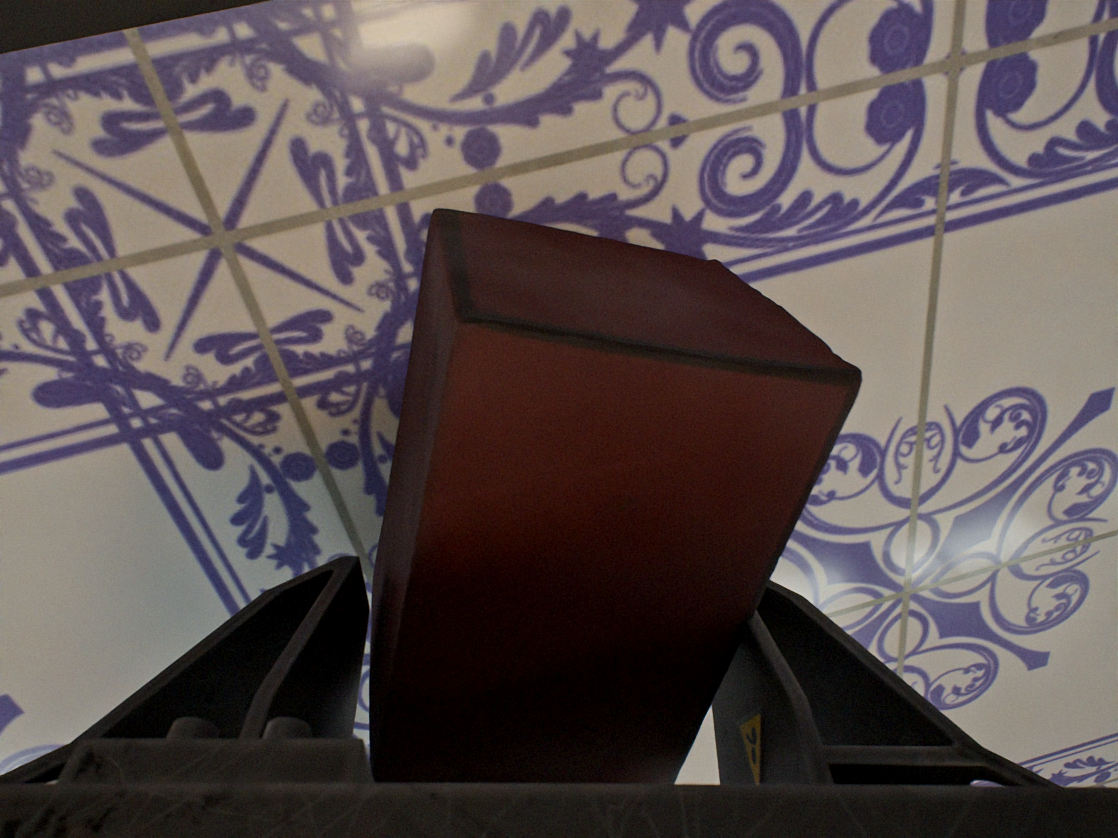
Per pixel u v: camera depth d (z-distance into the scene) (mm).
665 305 96
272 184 110
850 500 166
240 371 124
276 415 129
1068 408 165
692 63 113
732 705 109
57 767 87
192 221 111
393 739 101
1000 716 222
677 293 103
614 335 81
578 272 100
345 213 114
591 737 109
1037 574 192
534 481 85
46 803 52
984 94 125
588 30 108
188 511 135
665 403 83
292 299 119
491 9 105
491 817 52
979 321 148
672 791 54
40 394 119
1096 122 132
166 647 149
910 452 162
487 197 117
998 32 120
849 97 121
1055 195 137
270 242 114
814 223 131
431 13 103
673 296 101
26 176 104
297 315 121
